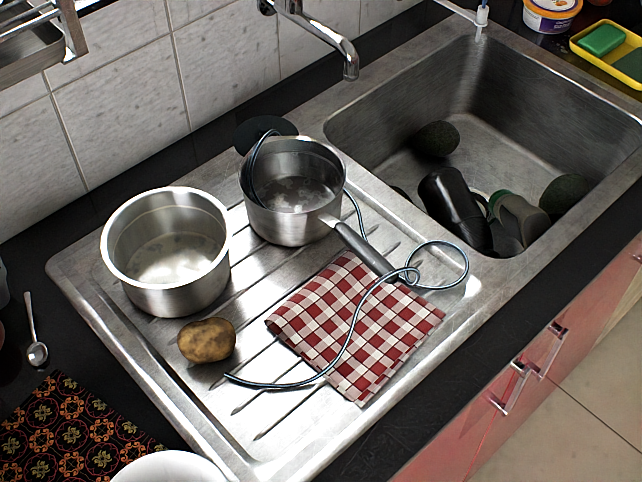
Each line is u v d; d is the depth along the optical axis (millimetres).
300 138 1044
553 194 1279
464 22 1364
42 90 919
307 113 1196
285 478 802
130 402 864
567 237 1021
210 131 1173
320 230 1003
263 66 1199
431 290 970
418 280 904
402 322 929
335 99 1219
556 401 1787
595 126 1261
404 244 1024
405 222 1043
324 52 1294
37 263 1001
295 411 861
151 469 758
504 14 1386
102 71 970
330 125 1202
